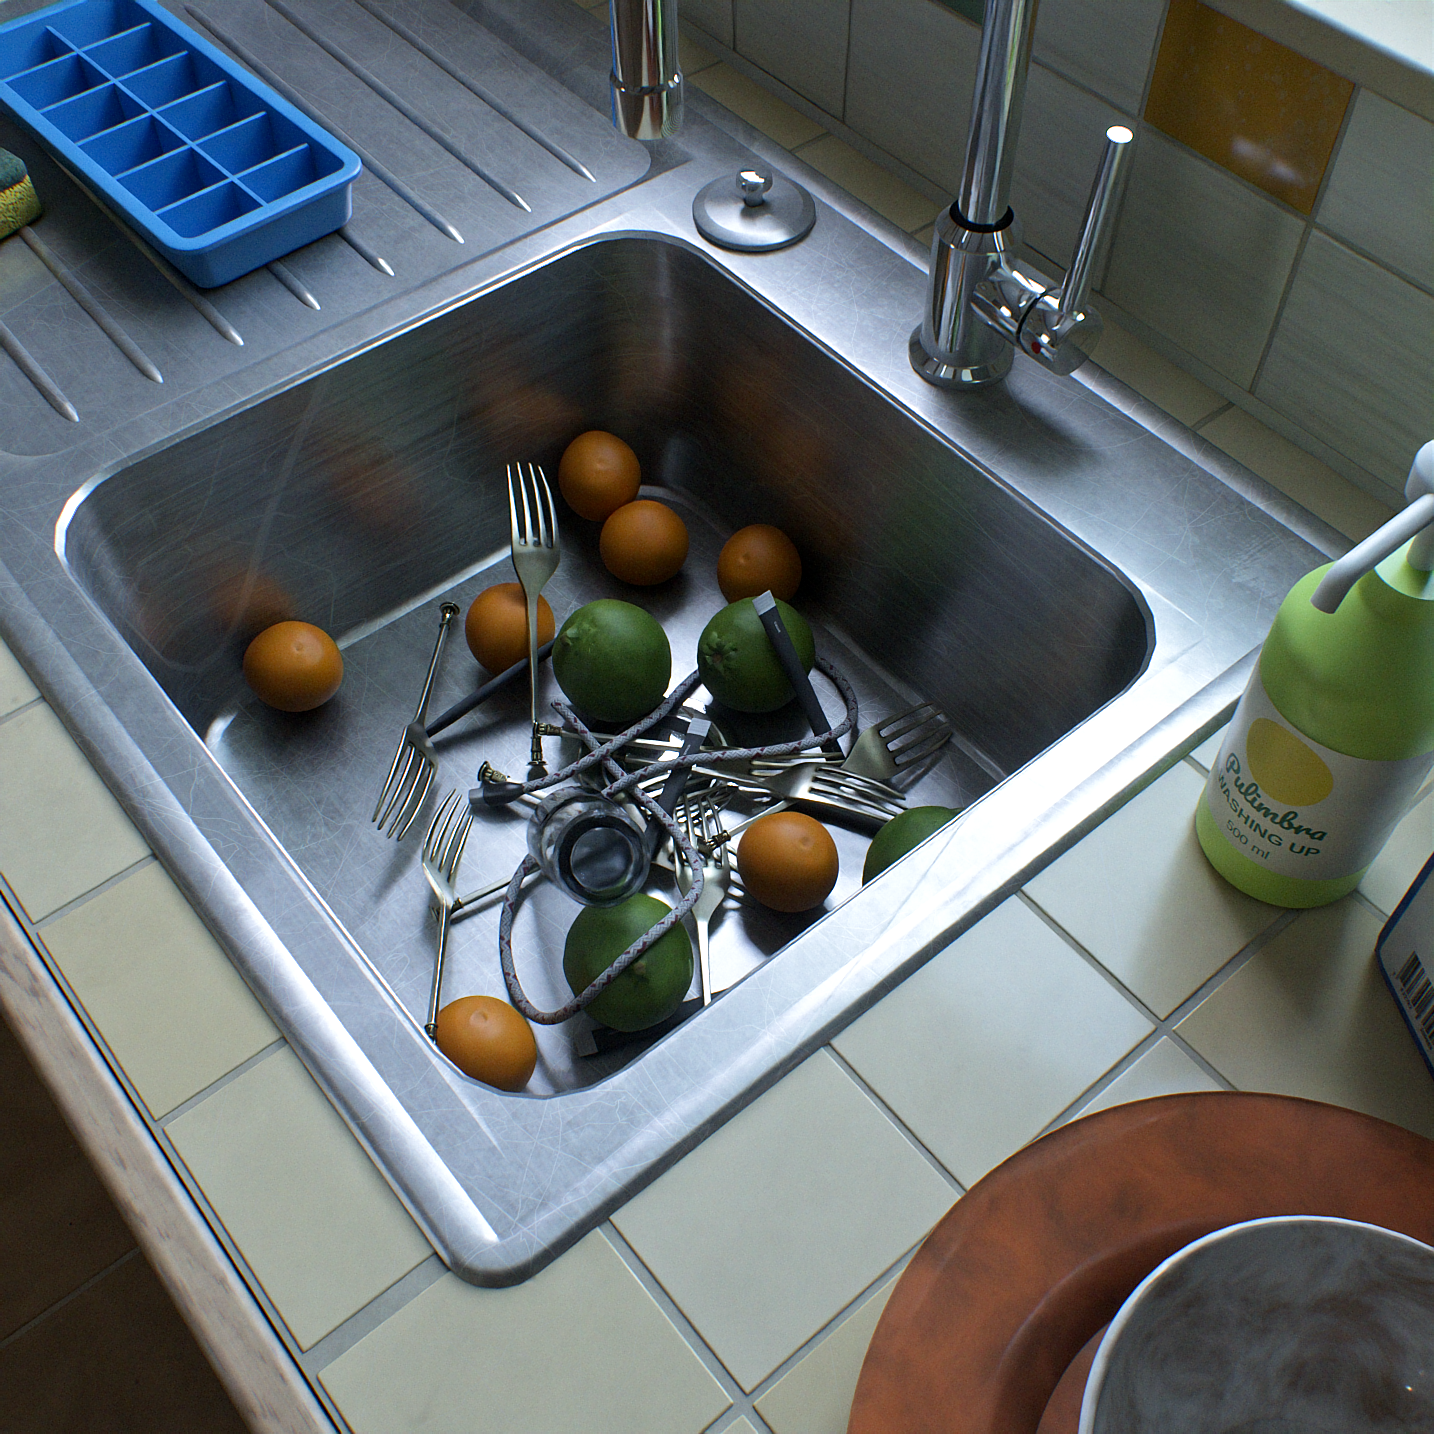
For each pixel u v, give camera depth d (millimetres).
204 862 600
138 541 764
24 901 594
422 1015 753
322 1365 494
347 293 822
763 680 822
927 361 774
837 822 823
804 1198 528
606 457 898
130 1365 1358
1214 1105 523
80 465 733
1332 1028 569
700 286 852
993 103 668
